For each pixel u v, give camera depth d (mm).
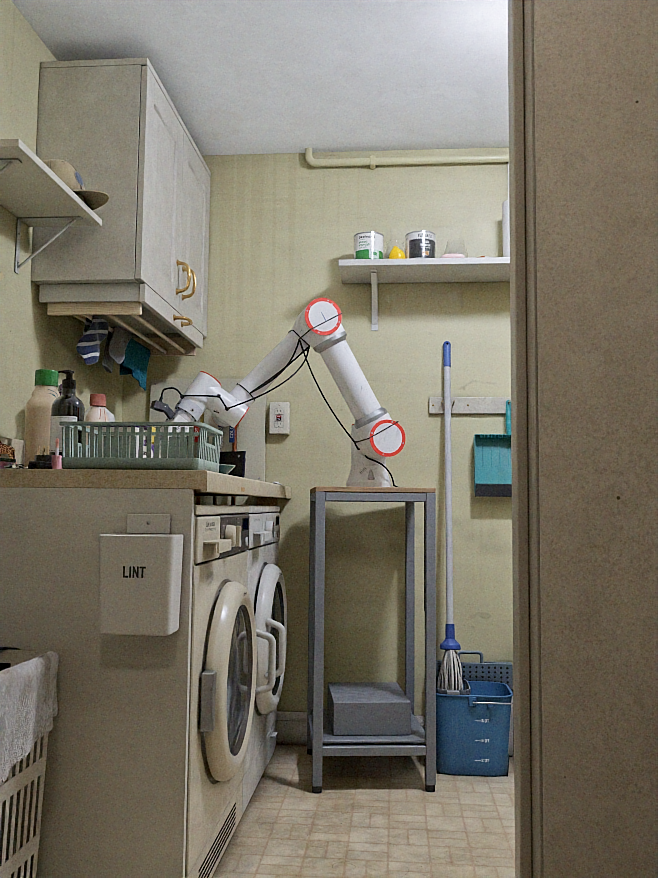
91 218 2224
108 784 1623
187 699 1626
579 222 683
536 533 716
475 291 3014
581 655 653
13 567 1678
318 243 3081
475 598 2919
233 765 1826
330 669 2942
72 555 1669
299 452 3019
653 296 662
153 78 2391
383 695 2610
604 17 691
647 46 680
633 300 665
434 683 2475
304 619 2965
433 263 2798
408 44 2379
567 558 663
